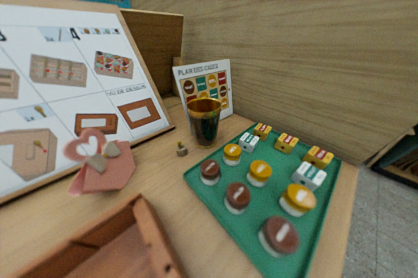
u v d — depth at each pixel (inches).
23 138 8.77
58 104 9.62
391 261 29.11
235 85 16.51
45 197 8.98
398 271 27.86
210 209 7.68
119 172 9.19
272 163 10.88
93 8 10.34
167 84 23.63
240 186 7.59
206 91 13.41
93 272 5.86
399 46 6.92
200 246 6.71
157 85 22.34
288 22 9.83
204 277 5.83
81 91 10.32
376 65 7.75
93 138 11.02
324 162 9.46
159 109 14.24
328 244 6.69
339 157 11.54
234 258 6.32
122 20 11.56
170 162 11.35
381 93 8.10
